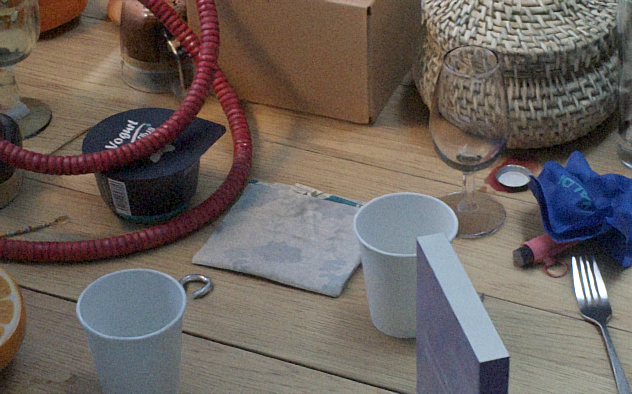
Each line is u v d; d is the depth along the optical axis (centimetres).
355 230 136.6
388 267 135.5
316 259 148.0
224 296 145.2
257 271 146.5
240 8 161.7
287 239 150.2
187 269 148.2
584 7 155.9
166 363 130.8
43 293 146.7
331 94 163.4
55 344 141.2
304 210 153.4
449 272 115.5
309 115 165.7
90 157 148.1
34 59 175.0
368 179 157.4
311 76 163.1
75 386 137.3
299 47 161.7
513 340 139.9
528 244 146.5
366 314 142.9
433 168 158.4
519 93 154.9
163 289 133.6
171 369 131.8
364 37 158.3
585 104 156.3
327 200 154.4
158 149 150.4
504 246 149.3
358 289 145.4
